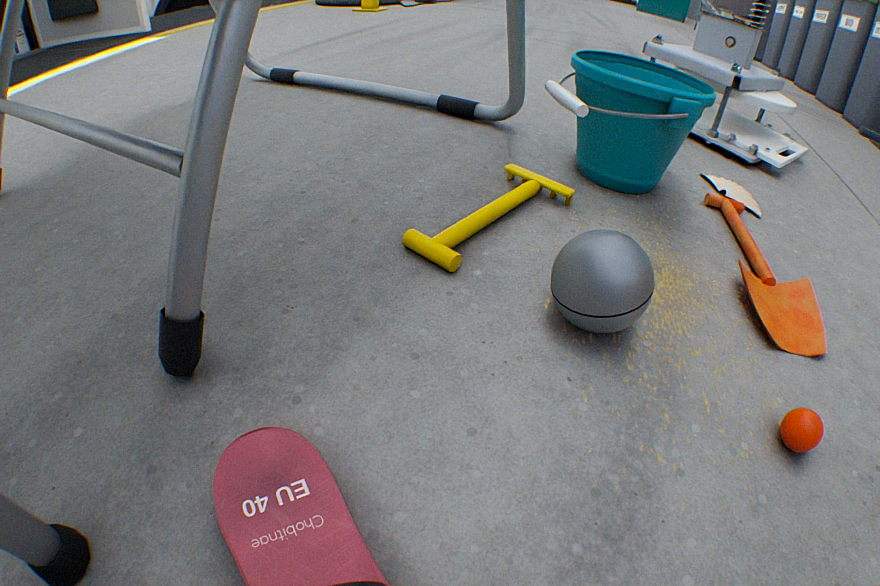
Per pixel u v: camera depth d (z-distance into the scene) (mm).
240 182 436
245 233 366
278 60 883
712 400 261
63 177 450
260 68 730
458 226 361
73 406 222
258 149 501
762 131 694
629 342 297
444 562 185
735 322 321
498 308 315
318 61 869
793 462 224
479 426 242
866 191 643
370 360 273
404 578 178
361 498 206
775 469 221
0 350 245
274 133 540
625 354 289
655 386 269
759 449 232
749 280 344
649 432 242
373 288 322
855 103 1206
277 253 347
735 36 611
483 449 231
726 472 221
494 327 301
